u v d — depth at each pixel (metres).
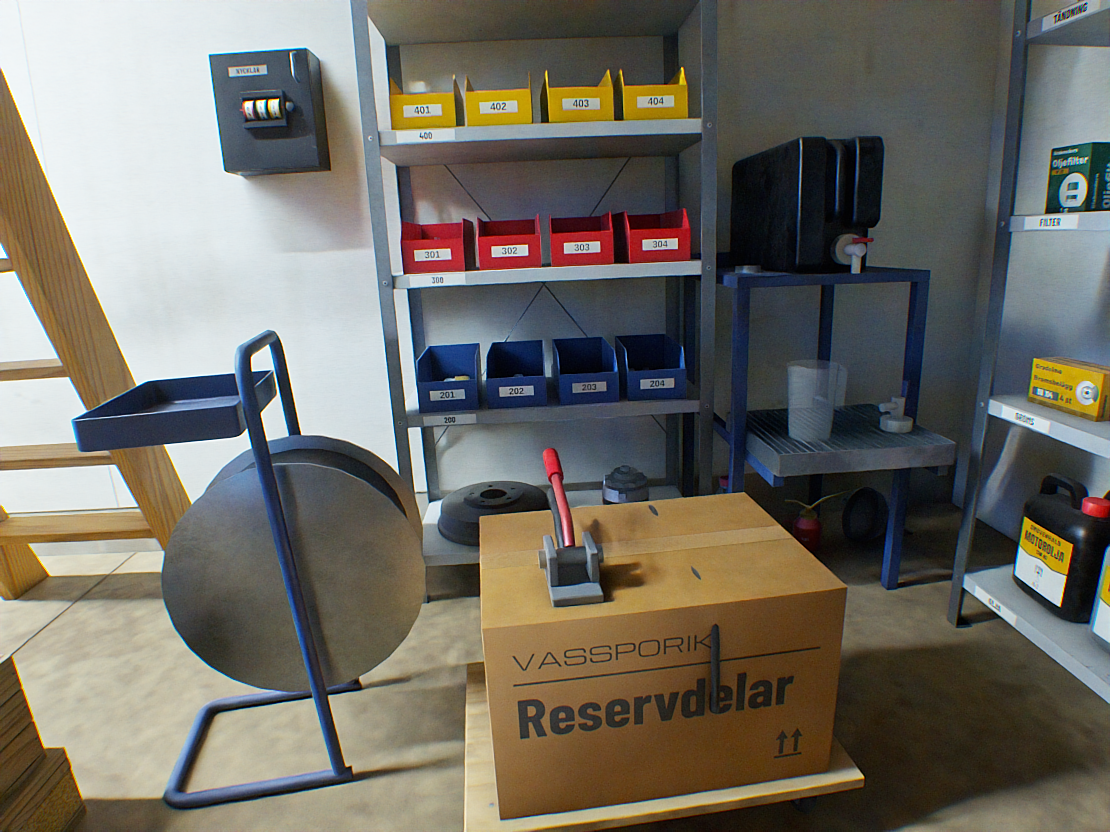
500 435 2.020
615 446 2.048
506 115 1.428
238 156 1.668
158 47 1.687
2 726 0.914
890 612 1.553
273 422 1.973
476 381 1.584
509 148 1.553
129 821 1.038
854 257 1.399
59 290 1.293
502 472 2.052
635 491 1.781
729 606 0.844
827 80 1.797
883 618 1.530
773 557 0.951
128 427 0.889
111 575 1.911
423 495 2.063
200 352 1.906
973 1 1.757
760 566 0.927
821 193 1.377
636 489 1.785
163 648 1.534
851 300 1.965
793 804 1.019
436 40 1.685
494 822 0.888
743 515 1.102
